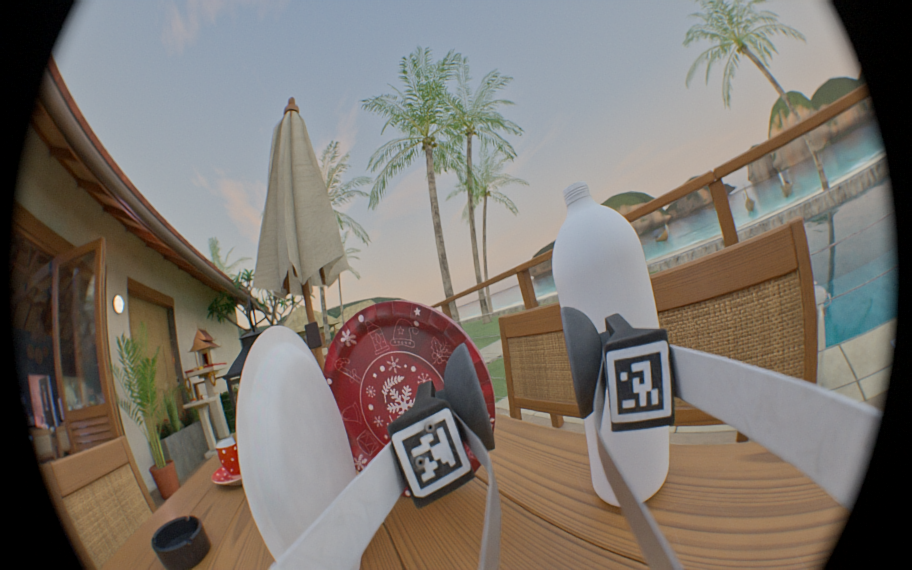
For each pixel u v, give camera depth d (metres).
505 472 0.279
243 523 0.210
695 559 0.059
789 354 0.147
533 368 0.775
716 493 0.088
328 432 0.213
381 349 0.301
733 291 0.266
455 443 0.066
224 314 4.981
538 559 0.139
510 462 0.296
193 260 2.345
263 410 0.125
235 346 5.605
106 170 0.526
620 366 0.058
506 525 0.191
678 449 0.162
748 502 0.056
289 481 0.115
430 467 0.062
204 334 2.946
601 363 0.069
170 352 2.497
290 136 1.394
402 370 0.296
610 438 0.153
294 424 0.151
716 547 0.053
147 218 1.233
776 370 0.170
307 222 1.312
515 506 0.214
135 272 1.637
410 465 0.060
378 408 0.299
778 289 0.179
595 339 0.079
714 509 0.079
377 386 0.300
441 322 0.277
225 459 0.328
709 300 0.316
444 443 0.065
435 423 0.067
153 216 1.419
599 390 0.057
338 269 1.468
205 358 3.027
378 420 0.298
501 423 0.416
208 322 4.126
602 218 0.161
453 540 0.191
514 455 0.308
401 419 0.064
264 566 0.141
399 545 0.195
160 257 2.380
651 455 0.135
